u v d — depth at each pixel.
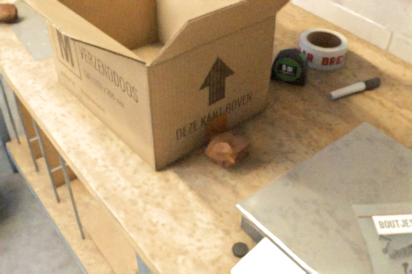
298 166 0.704
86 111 0.891
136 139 0.770
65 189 1.708
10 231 1.782
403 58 1.050
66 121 0.868
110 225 1.574
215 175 0.763
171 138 0.749
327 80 0.971
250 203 0.649
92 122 0.865
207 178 0.758
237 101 0.815
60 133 0.842
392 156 0.720
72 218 1.605
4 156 2.107
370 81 0.940
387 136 0.756
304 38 1.010
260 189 0.670
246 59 0.772
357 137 0.754
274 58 1.036
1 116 1.827
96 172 0.767
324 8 1.185
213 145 0.751
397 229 0.592
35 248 1.724
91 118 0.874
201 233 0.674
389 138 0.752
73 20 0.664
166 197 0.727
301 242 0.598
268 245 0.605
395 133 0.842
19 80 0.974
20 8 1.245
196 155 0.798
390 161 0.711
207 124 0.790
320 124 0.861
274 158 0.793
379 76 0.986
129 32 1.022
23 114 1.677
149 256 0.644
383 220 0.604
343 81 0.969
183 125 0.752
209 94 0.755
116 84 0.739
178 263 0.635
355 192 0.663
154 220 0.692
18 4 1.265
